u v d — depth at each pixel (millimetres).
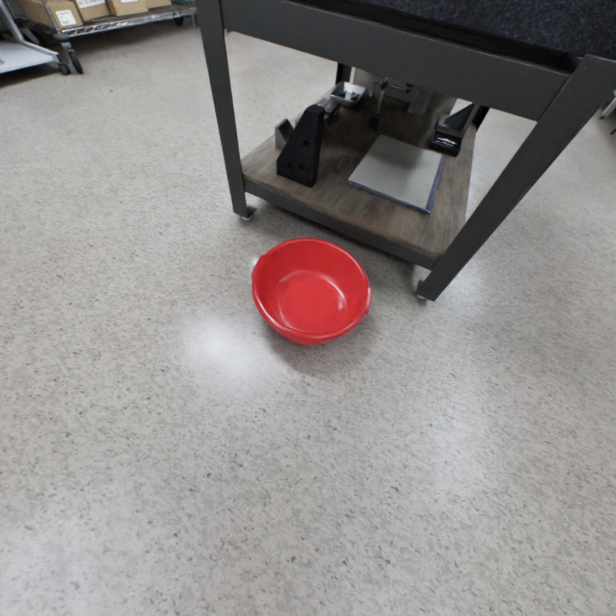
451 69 502
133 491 578
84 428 634
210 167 1314
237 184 967
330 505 602
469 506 631
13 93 1515
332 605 514
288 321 859
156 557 525
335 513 595
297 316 874
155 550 530
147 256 952
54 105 1490
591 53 419
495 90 495
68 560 509
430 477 656
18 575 491
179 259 960
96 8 1850
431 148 1207
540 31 426
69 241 951
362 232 871
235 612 495
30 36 1781
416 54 509
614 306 1072
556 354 907
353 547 566
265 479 616
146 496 576
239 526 565
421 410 747
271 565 536
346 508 602
